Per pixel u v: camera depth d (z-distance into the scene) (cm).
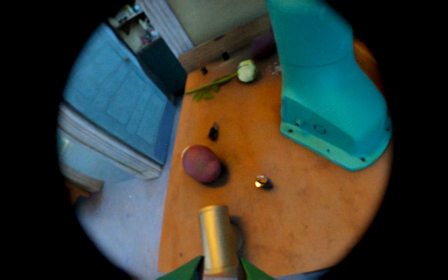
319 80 19.3
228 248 18.7
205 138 40.0
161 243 28.5
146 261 114.9
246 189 27.8
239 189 28.4
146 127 162.4
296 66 19.8
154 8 48.8
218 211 21.7
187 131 45.0
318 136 25.8
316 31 14.6
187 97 56.5
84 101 103.3
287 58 20.0
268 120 34.5
